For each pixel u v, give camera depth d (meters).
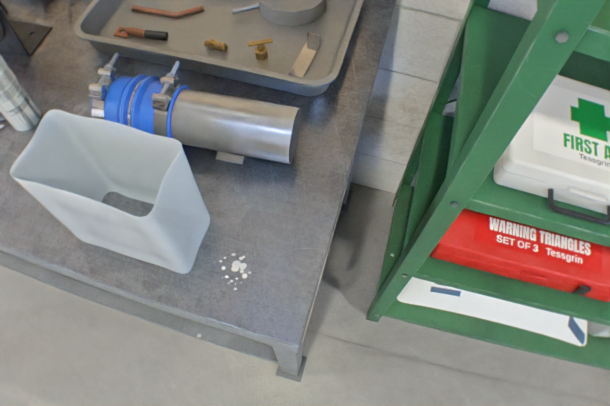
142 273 0.557
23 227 0.578
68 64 0.719
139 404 1.286
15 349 1.335
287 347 0.581
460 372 1.367
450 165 0.699
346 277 1.505
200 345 1.381
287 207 0.608
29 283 1.443
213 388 1.322
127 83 0.586
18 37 0.686
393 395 1.331
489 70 0.787
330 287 1.487
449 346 1.406
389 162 1.495
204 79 0.708
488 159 0.563
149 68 0.717
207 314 0.536
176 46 0.738
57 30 0.759
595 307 0.950
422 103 1.206
